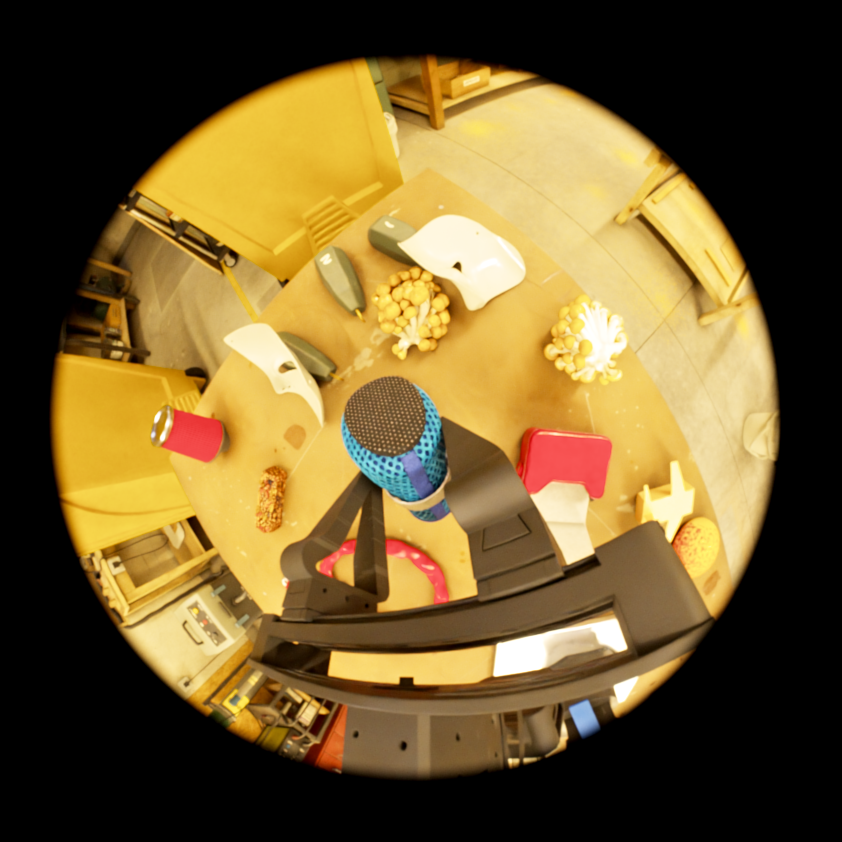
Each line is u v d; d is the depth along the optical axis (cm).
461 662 33.6
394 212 33.4
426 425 11.3
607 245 93.4
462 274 28.0
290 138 43.9
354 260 34.9
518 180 100.1
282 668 5.9
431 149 108.1
